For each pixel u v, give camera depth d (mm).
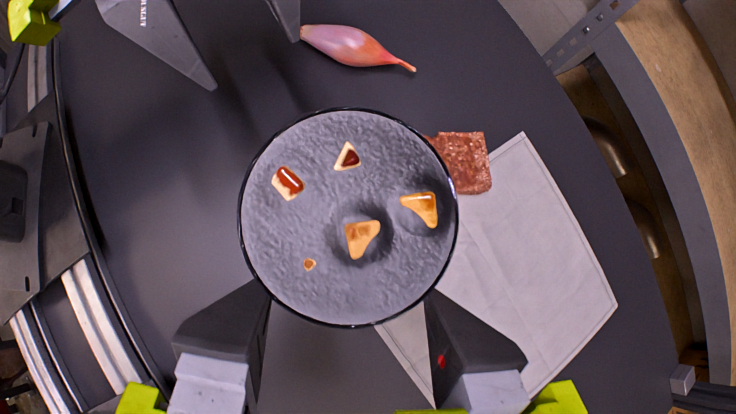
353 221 128
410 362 310
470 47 386
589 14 408
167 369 270
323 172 130
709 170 371
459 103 368
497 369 104
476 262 338
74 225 235
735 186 389
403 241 132
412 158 135
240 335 98
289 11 123
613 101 841
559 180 374
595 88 851
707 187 363
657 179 802
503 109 377
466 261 337
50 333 243
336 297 126
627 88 417
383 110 351
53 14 76
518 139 372
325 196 129
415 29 377
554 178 373
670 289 788
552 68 541
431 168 136
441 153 329
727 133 410
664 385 357
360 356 305
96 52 308
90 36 309
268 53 343
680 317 782
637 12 403
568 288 351
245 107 328
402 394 304
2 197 178
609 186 388
